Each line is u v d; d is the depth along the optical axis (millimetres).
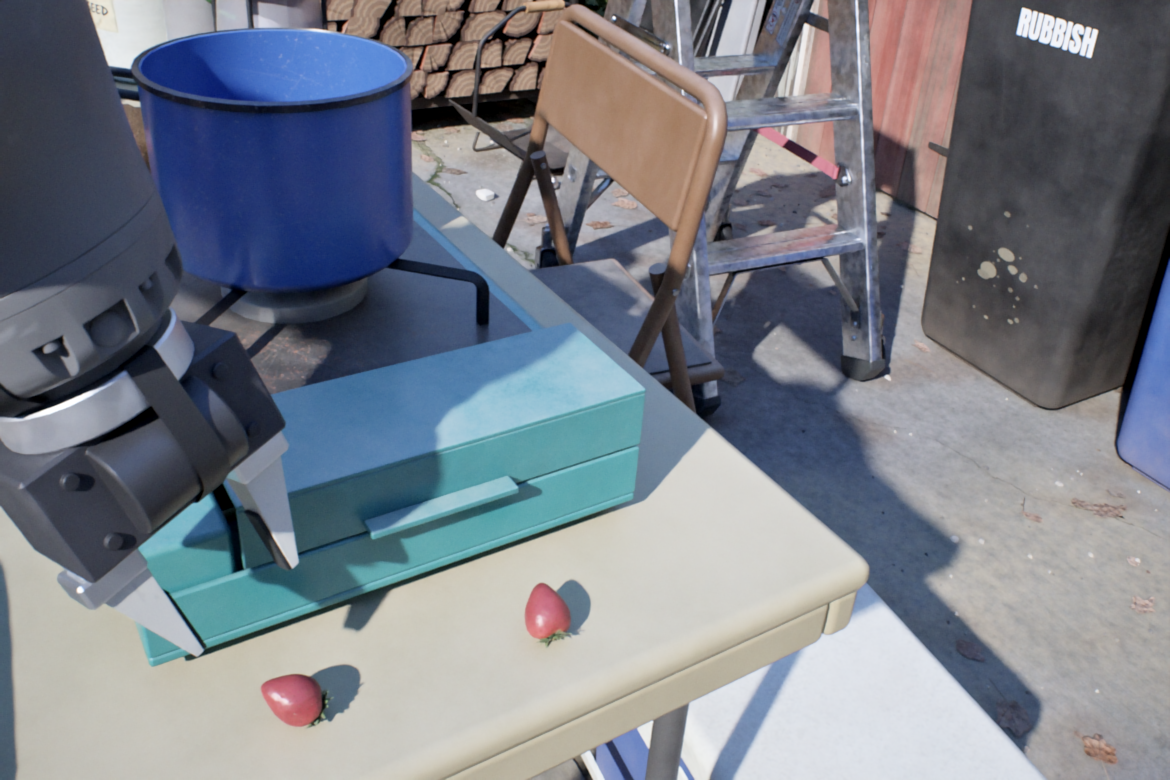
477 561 584
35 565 557
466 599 559
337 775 462
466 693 505
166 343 373
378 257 619
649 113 1174
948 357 2304
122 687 494
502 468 551
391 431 531
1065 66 1856
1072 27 1824
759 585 584
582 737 533
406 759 472
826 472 1908
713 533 619
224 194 565
